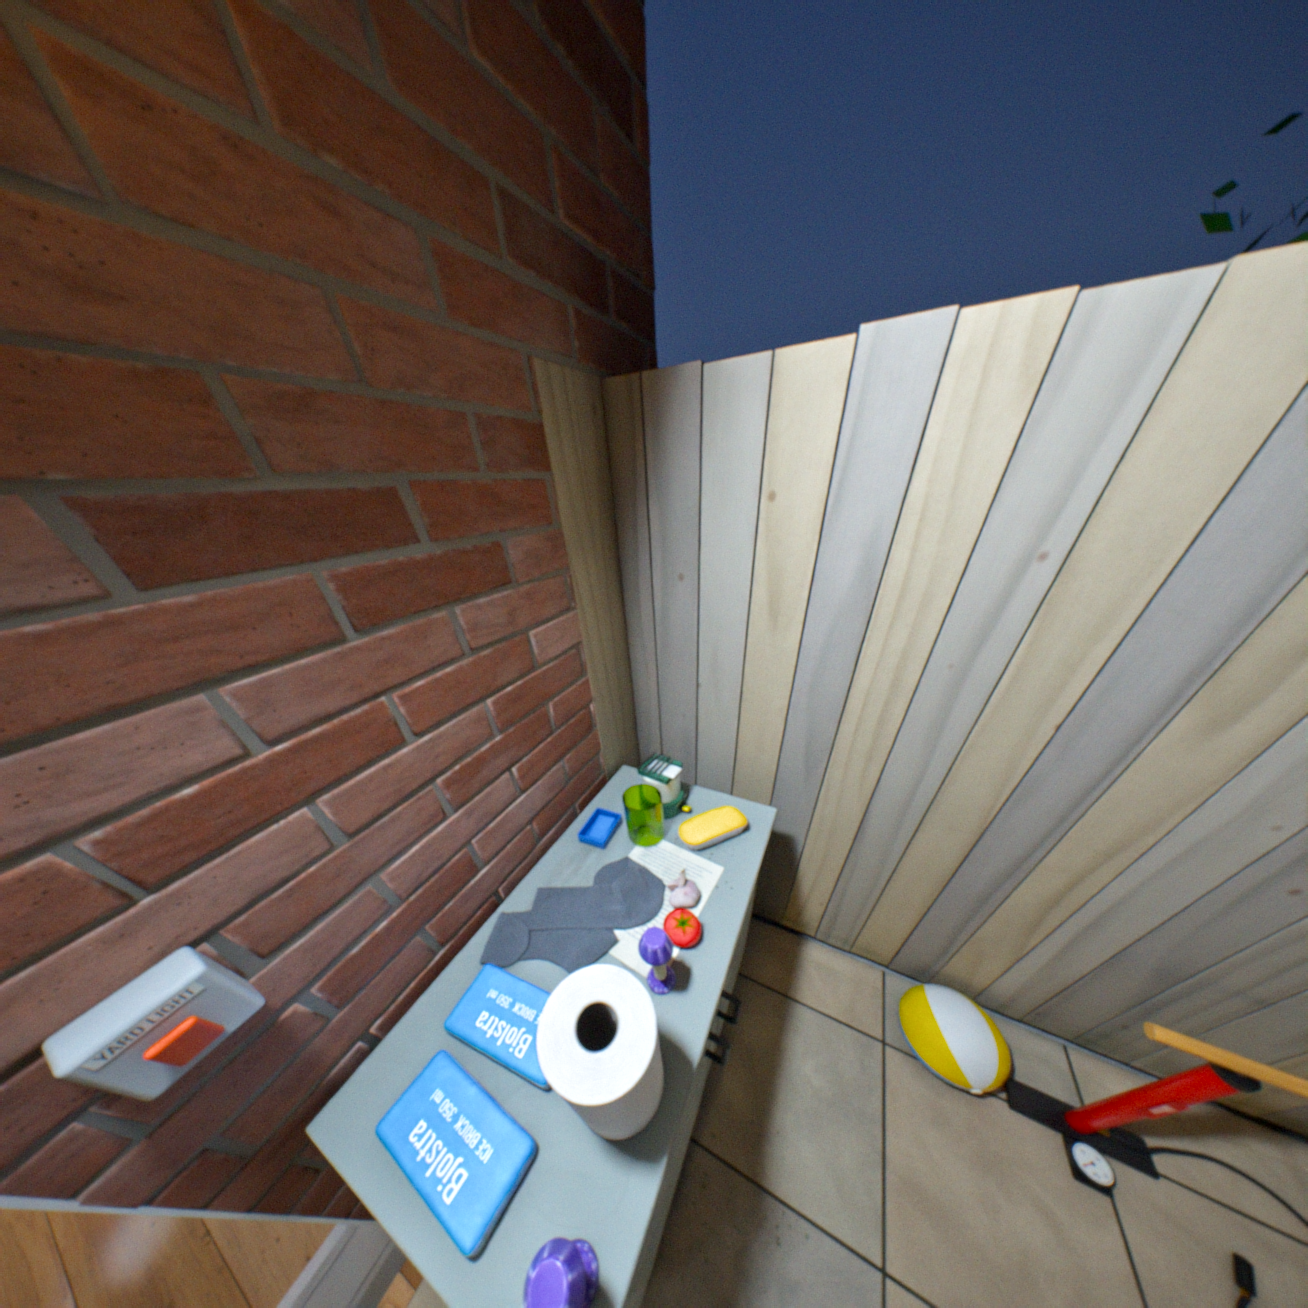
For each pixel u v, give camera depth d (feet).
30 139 0.699
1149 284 1.270
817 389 1.771
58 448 0.787
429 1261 1.244
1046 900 2.685
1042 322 1.404
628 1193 1.341
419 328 1.313
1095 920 2.604
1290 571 1.459
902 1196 2.722
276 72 0.926
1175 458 1.437
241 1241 2.712
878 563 2.038
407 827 1.700
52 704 0.847
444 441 1.470
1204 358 1.301
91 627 0.869
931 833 2.802
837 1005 3.715
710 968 1.943
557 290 1.776
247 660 1.113
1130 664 1.808
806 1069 3.328
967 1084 2.970
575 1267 0.984
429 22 1.163
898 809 2.811
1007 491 1.676
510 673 2.036
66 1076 0.883
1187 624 1.655
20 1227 2.821
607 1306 1.159
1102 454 1.506
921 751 2.493
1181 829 2.087
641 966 1.967
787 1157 2.906
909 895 3.229
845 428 1.803
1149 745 1.950
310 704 1.276
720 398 1.949
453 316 1.403
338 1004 1.595
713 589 2.521
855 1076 3.273
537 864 2.540
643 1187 1.351
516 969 1.989
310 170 1.016
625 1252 1.238
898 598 2.084
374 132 1.103
